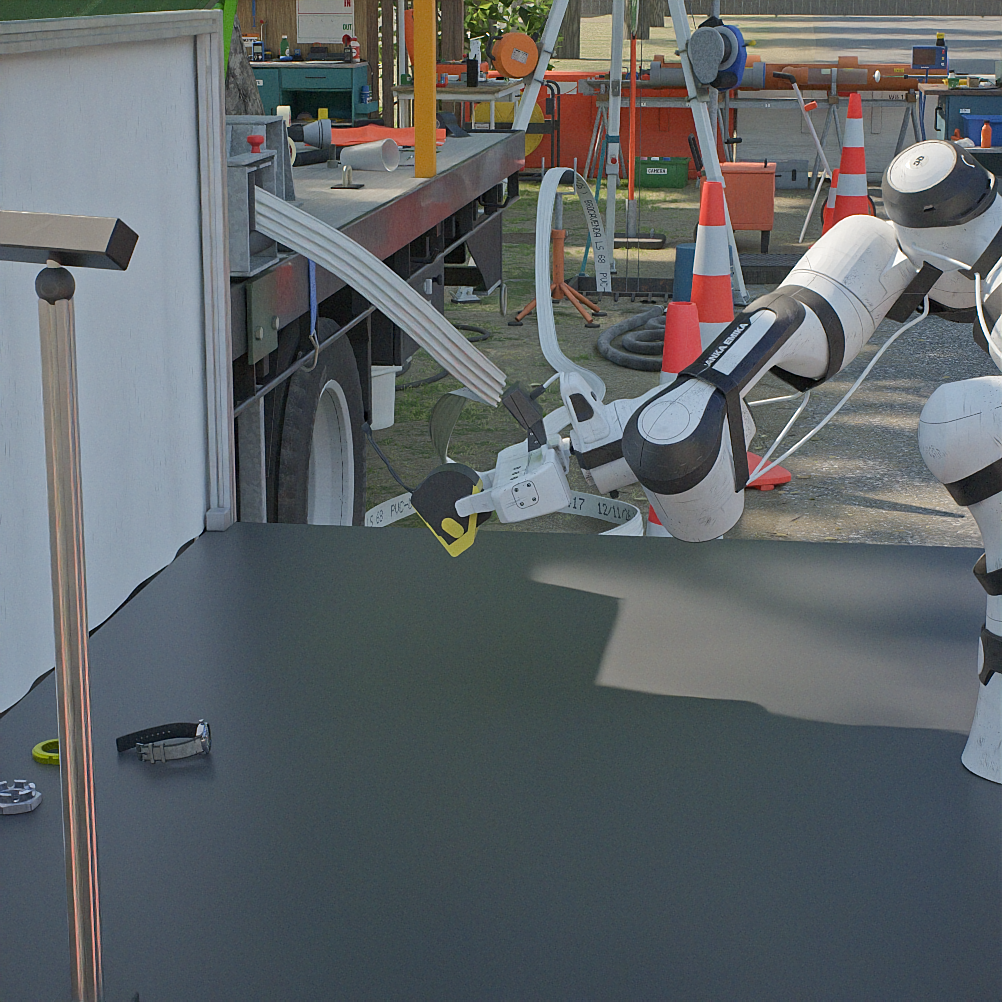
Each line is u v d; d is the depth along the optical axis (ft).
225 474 10.220
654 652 8.381
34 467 7.948
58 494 5.102
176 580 9.363
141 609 8.937
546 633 8.620
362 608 8.955
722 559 9.710
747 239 42.203
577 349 29.817
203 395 10.174
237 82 41.666
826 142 53.950
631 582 9.342
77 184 8.305
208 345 10.088
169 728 7.370
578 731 7.508
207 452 10.274
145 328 9.221
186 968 5.716
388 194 17.763
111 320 8.770
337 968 5.718
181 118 9.635
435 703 7.793
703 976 5.675
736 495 7.455
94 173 8.494
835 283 7.614
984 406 6.807
